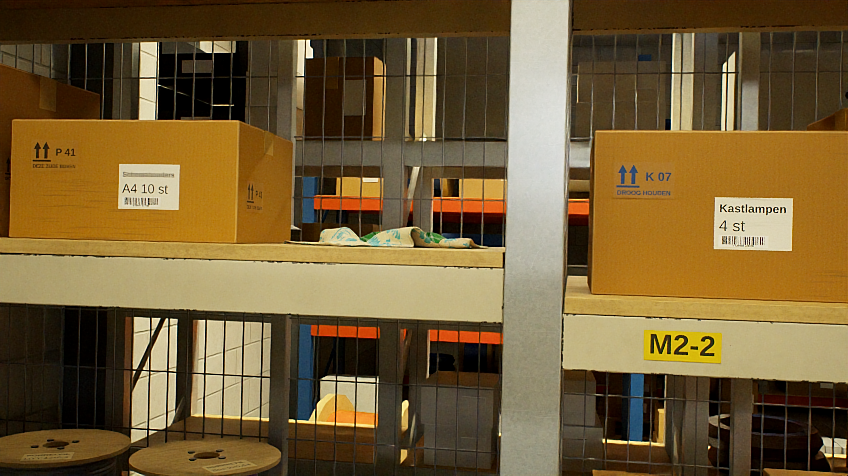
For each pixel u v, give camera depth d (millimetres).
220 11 1994
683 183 1213
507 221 1166
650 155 1221
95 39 2053
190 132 1380
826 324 1100
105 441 1935
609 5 1840
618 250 1228
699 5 1808
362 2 1935
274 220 1561
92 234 1402
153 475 1690
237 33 1987
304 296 1221
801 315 1104
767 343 1112
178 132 1383
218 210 1373
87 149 1404
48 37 2071
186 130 1381
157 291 1260
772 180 1193
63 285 1286
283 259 1226
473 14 1891
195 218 1378
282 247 1226
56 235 1411
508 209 1166
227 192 1371
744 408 1891
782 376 1108
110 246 1272
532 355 1159
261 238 1491
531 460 1159
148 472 1697
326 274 1215
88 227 1403
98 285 1277
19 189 1421
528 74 1163
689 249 1211
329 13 1949
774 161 1192
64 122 1410
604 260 1232
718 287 1204
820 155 1182
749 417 1889
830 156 1180
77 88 1680
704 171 1208
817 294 1181
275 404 2080
